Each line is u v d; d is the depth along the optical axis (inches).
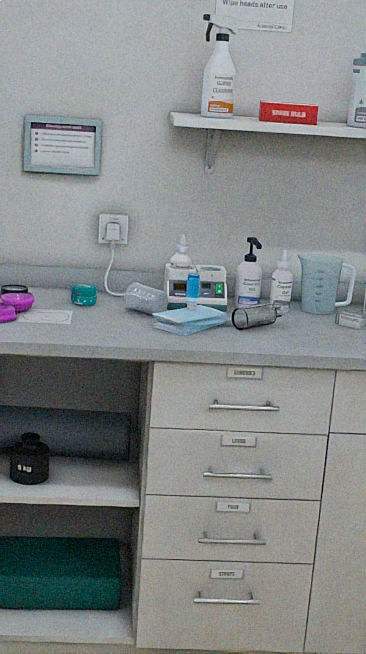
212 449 93.89
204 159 107.75
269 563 97.67
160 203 108.79
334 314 106.64
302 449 94.46
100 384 113.10
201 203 109.07
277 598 98.82
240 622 99.33
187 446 93.65
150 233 109.66
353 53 105.57
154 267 110.76
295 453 94.53
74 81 104.62
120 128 106.27
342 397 93.22
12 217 108.23
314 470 95.15
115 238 107.07
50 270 108.89
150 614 98.45
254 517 96.16
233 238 110.39
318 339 96.63
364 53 99.82
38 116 104.73
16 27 102.76
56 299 104.68
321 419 93.72
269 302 109.86
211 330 97.12
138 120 106.16
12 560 105.59
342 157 108.60
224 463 94.37
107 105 105.52
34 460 97.34
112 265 110.40
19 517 117.12
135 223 109.24
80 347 89.47
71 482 99.25
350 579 98.72
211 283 104.11
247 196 109.17
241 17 103.75
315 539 97.23
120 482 100.05
